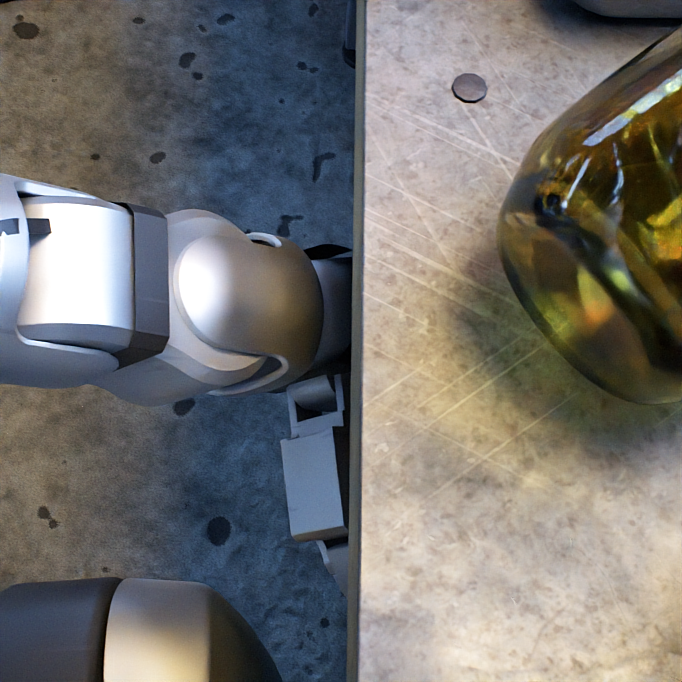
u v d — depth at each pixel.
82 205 0.438
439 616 0.364
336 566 0.523
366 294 0.402
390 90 0.432
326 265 0.510
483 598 0.367
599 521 0.377
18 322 0.427
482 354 0.396
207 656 0.537
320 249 0.522
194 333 0.465
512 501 0.378
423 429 0.386
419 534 0.373
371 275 0.405
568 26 0.446
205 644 0.539
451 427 0.386
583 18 0.447
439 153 0.423
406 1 0.446
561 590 0.369
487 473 0.381
